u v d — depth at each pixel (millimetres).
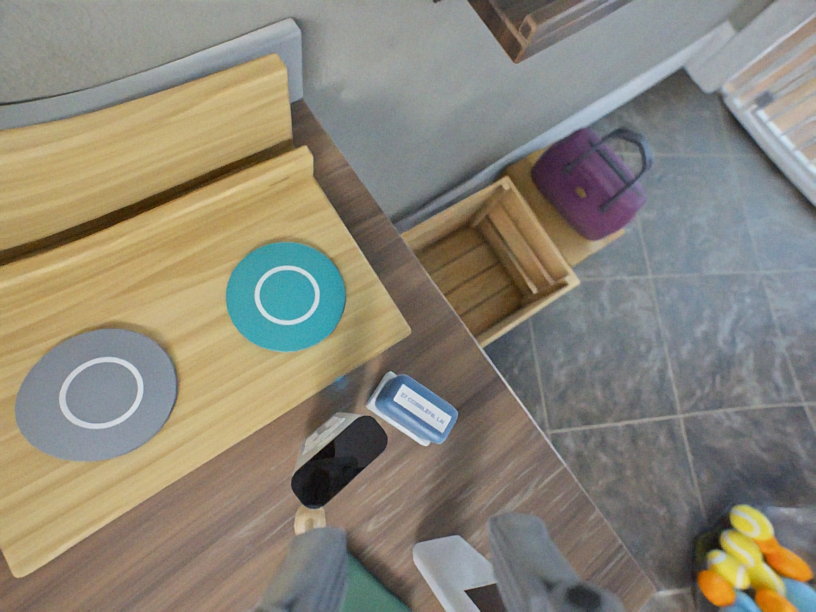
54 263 285
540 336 1239
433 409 301
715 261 1430
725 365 1349
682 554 1186
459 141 828
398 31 429
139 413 298
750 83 1507
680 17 1059
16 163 244
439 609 332
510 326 964
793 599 1132
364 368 359
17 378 293
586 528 369
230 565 309
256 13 313
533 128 1097
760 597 1110
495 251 1246
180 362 314
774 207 1531
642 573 371
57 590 291
